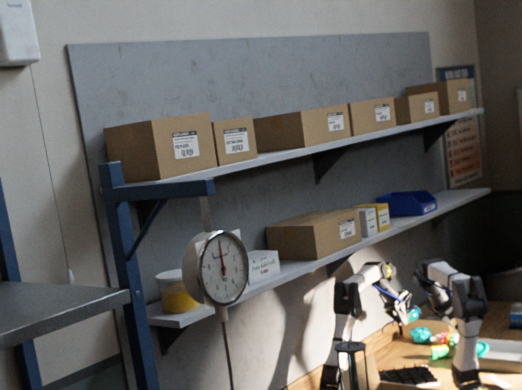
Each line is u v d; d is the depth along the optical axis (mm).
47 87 1939
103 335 2079
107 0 2086
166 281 2005
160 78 2219
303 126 2369
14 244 1868
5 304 1525
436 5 3581
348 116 2605
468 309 2294
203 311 2012
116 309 2096
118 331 2105
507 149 3948
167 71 2241
